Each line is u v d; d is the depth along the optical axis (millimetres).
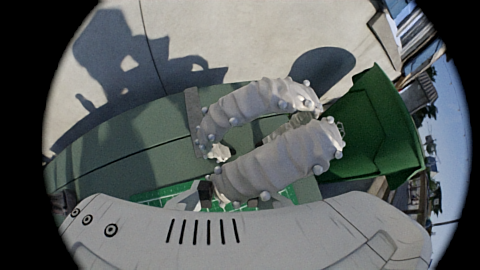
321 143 68
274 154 66
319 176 828
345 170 602
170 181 172
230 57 393
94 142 126
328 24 303
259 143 229
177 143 195
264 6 220
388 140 313
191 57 322
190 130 207
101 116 258
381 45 397
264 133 248
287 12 251
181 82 402
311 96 92
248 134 238
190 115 215
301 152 65
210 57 357
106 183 122
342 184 1001
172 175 176
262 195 64
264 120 258
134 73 242
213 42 303
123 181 140
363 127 421
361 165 494
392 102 260
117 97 263
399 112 242
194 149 199
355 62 595
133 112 180
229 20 244
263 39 354
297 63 534
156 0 88
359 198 62
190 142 202
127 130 167
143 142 174
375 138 376
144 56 217
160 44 217
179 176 180
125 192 136
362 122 422
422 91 1954
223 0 172
